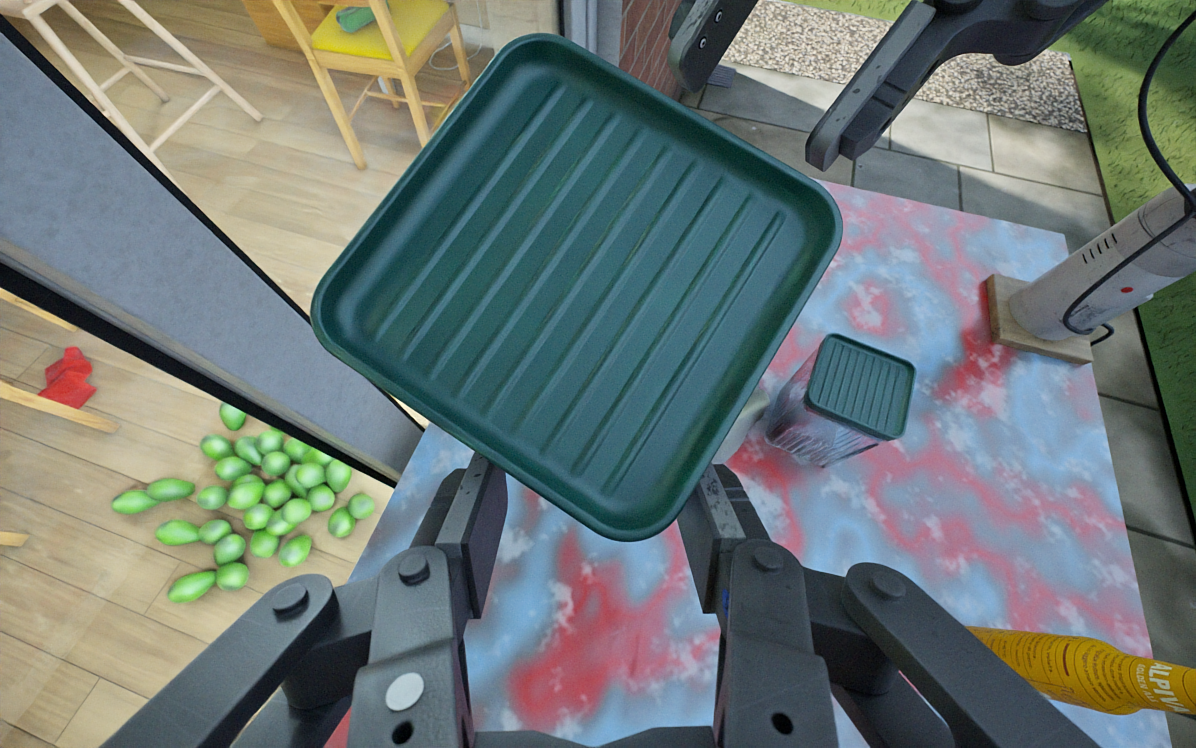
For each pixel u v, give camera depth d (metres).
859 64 2.255
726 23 0.139
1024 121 2.070
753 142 1.969
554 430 0.103
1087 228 1.772
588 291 0.108
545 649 0.466
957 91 2.168
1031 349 0.633
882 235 0.736
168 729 0.055
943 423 0.588
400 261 0.109
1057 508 0.541
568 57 0.112
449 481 0.109
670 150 0.114
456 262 0.109
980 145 1.988
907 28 0.110
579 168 0.112
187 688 0.059
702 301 0.108
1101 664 0.342
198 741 0.054
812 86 2.163
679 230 0.111
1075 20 0.110
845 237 0.732
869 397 0.455
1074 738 0.053
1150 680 0.313
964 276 0.700
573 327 0.107
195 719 0.056
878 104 0.118
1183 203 0.457
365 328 0.106
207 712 0.057
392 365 0.104
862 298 0.677
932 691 0.060
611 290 0.107
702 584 0.095
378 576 0.076
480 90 0.109
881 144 1.979
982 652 0.063
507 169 0.113
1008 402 0.603
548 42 0.111
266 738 0.071
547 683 0.453
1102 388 1.452
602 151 0.114
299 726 0.072
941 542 0.521
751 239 0.110
